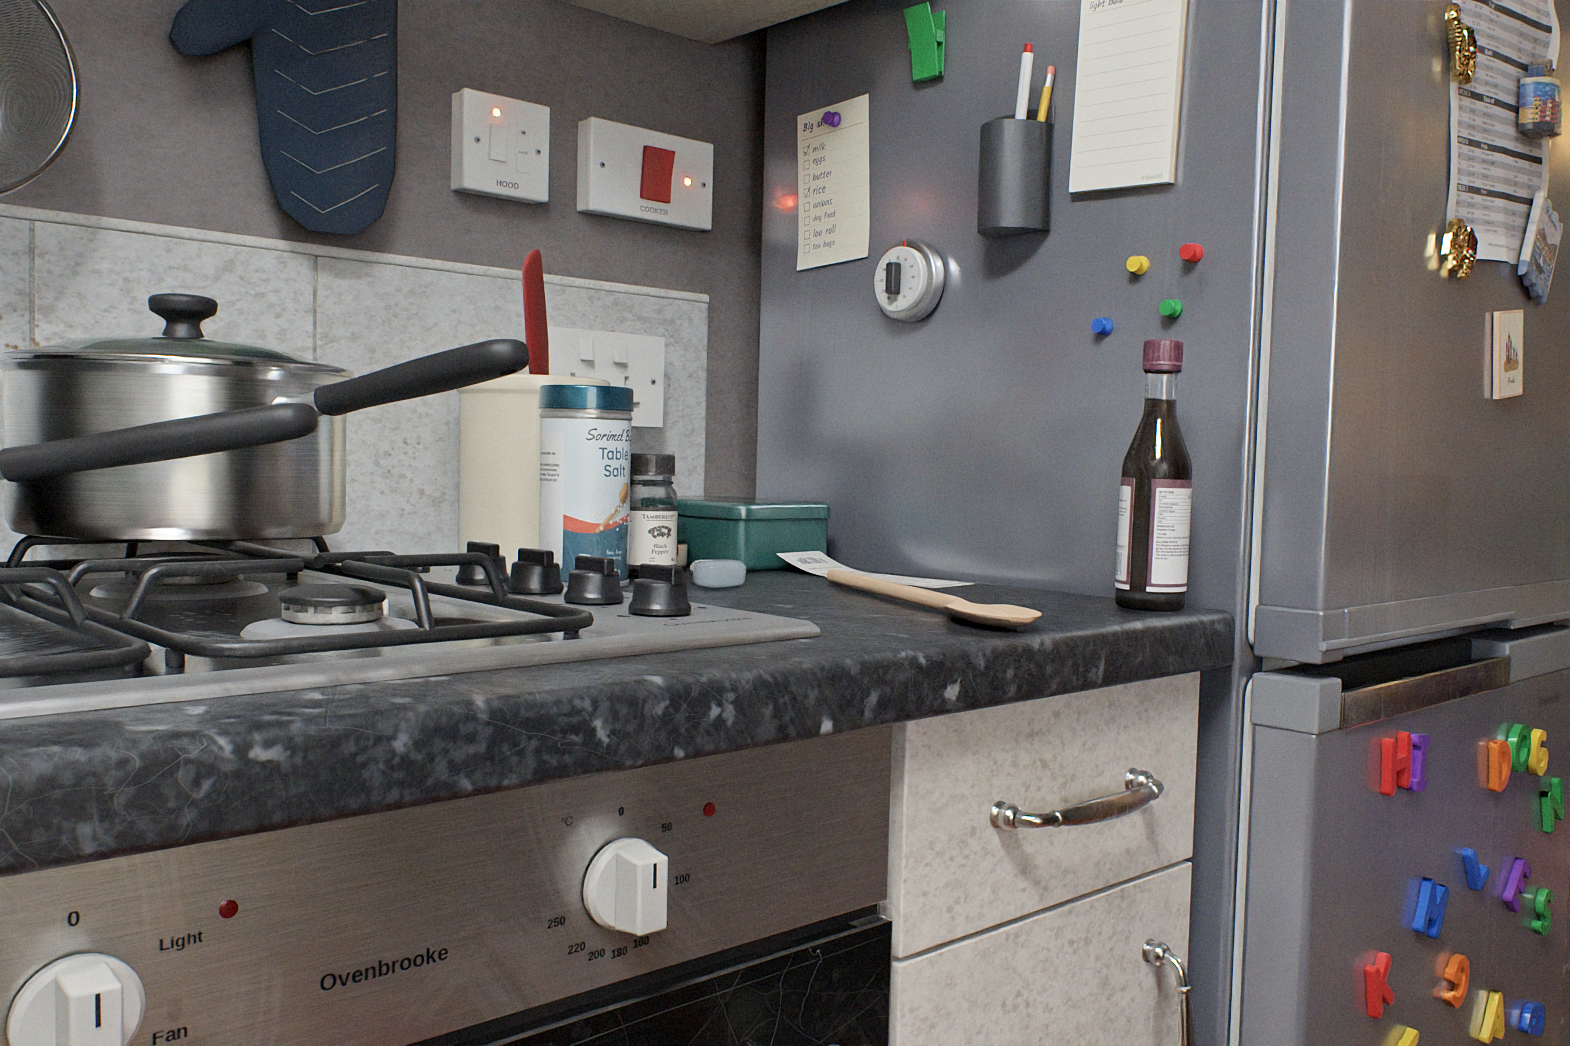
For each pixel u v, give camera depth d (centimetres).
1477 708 113.0
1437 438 104.2
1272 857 95.8
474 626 64.4
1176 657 90.0
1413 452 101.4
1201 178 98.9
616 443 100.1
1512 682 118.1
